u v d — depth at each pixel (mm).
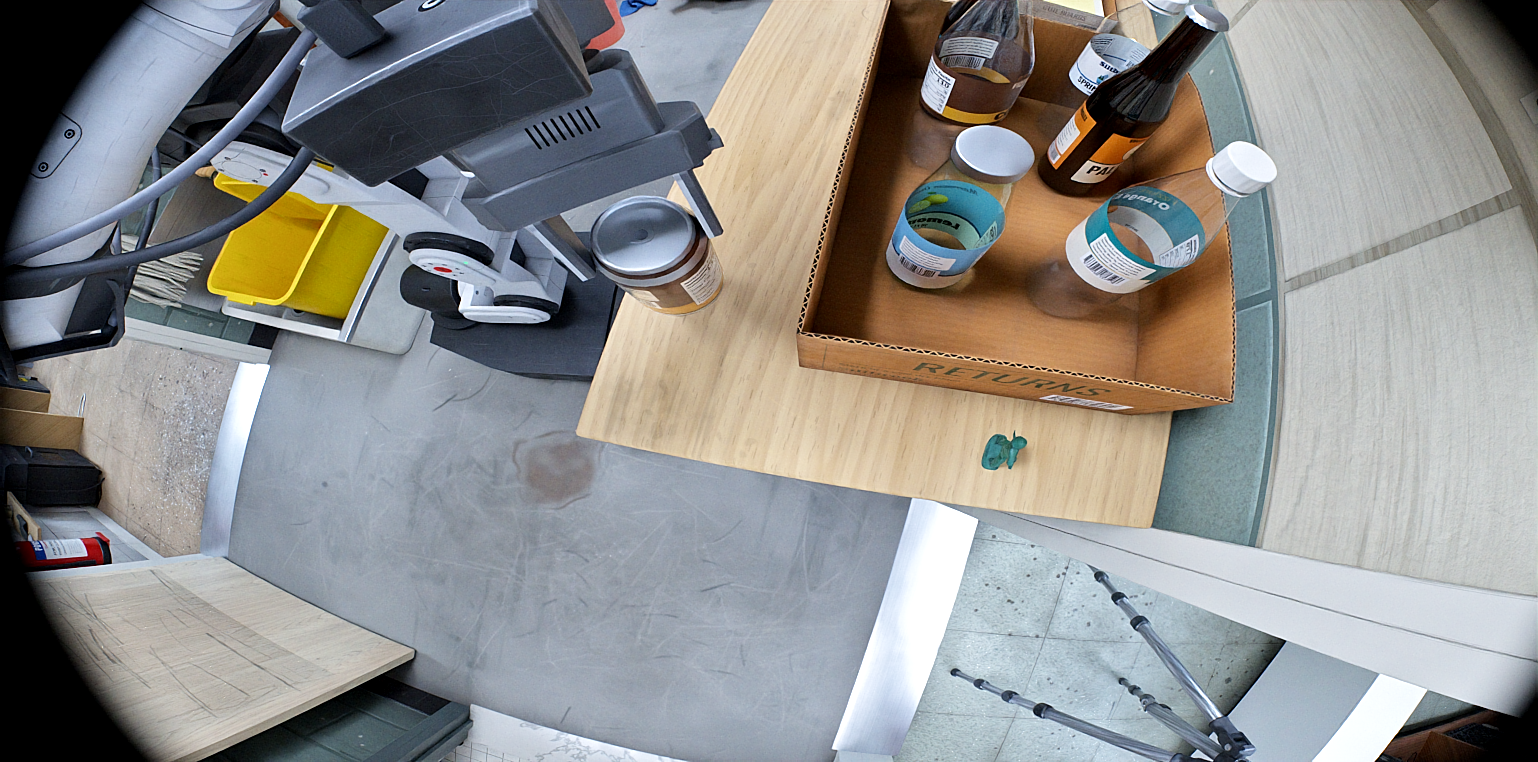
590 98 174
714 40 1559
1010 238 431
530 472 1259
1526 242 131
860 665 1175
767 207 438
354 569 1188
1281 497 279
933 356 292
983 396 407
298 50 92
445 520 1228
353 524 1215
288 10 640
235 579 1071
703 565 1223
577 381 1310
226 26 76
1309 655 1029
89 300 112
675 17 1588
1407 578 163
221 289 933
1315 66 271
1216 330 313
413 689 1111
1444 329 183
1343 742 752
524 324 1164
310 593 1164
